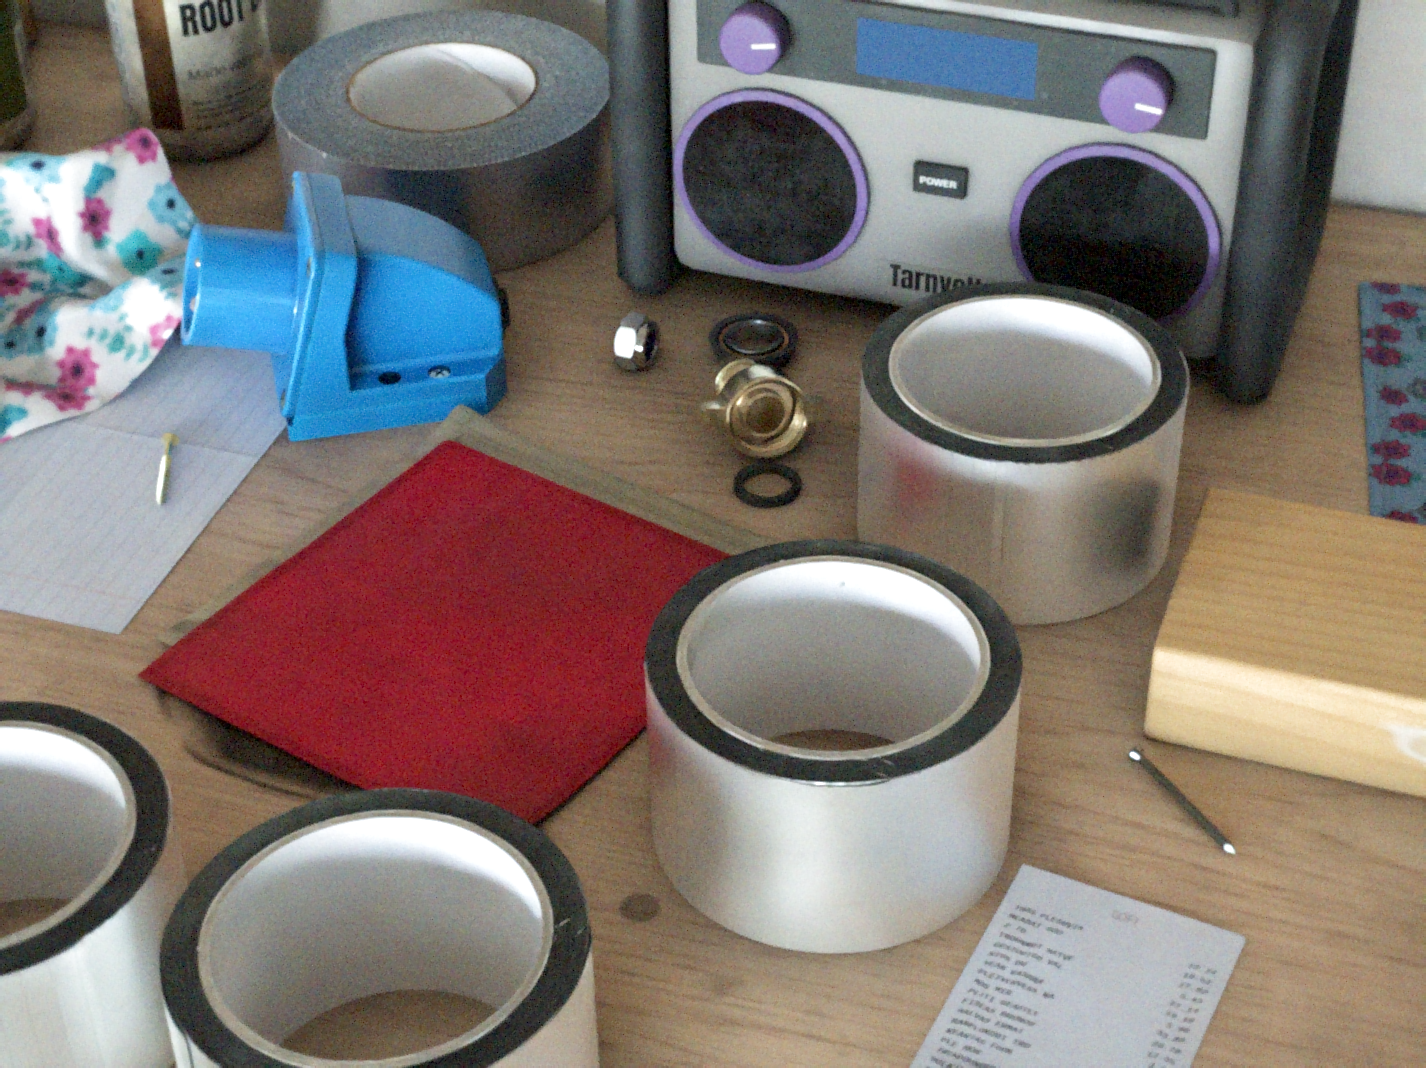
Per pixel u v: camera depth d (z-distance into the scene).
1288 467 0.904
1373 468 0.901
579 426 0.932
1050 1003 0.704
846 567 0.756
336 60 1.059
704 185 0.959
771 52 0.902
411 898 0.690
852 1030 0.698
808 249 0.960
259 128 1.095
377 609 0.843
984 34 0.883
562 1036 0.624
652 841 0.758
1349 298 0.992
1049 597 0.828
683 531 0.878
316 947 0.691
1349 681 0.753
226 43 1.061
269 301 0.905
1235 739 0.778
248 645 0.829
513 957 0.685
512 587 0.853
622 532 0.876
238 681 0.815
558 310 0.995
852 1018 0.702
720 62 0.927
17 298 0.994
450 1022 0.703
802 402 0.904
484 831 0.667
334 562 0.865
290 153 1.017
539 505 0.889
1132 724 0.796
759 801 0.690
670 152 0.970
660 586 0.852
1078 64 0.877
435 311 0.922
